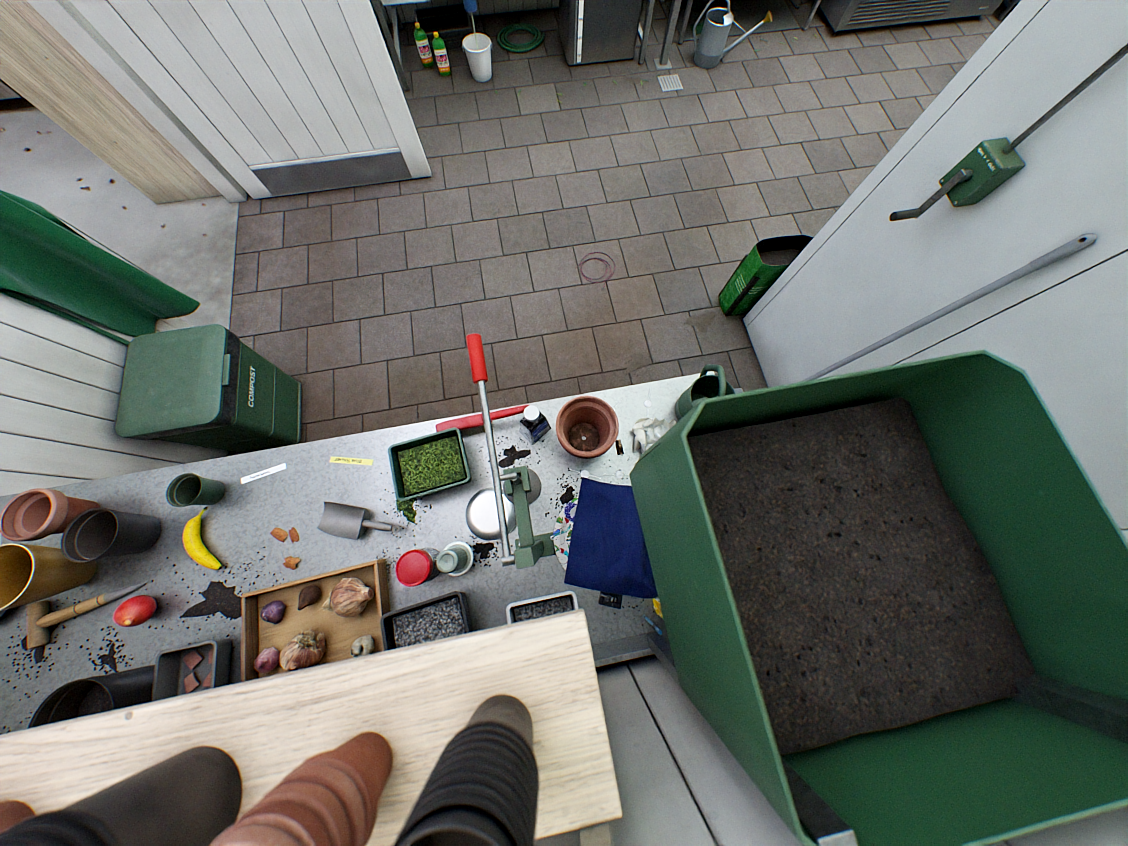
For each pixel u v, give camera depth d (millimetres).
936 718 434
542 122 2677
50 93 1811
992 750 373
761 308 2033
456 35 2798
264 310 2188
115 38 1627
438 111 2685
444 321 2187
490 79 2790
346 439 1107
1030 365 982
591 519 1043
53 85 1786
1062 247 868
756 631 444
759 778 342
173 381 1452
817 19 3061
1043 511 414
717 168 2570
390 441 1108
